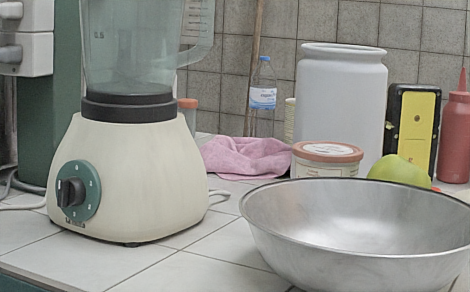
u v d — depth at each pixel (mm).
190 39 2573
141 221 755
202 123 2628
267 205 747
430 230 745
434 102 1053
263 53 2451
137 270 701
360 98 969
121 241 762
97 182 751
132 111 769
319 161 853
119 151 757
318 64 977
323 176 798
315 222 783
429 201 757
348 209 794
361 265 565
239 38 2486
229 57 2520
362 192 796
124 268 704
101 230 760
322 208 791
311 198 788
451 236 714
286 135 1236
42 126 938
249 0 2438
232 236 818
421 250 737
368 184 797
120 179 750
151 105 779
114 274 687
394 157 840
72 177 760
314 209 787
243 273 707
